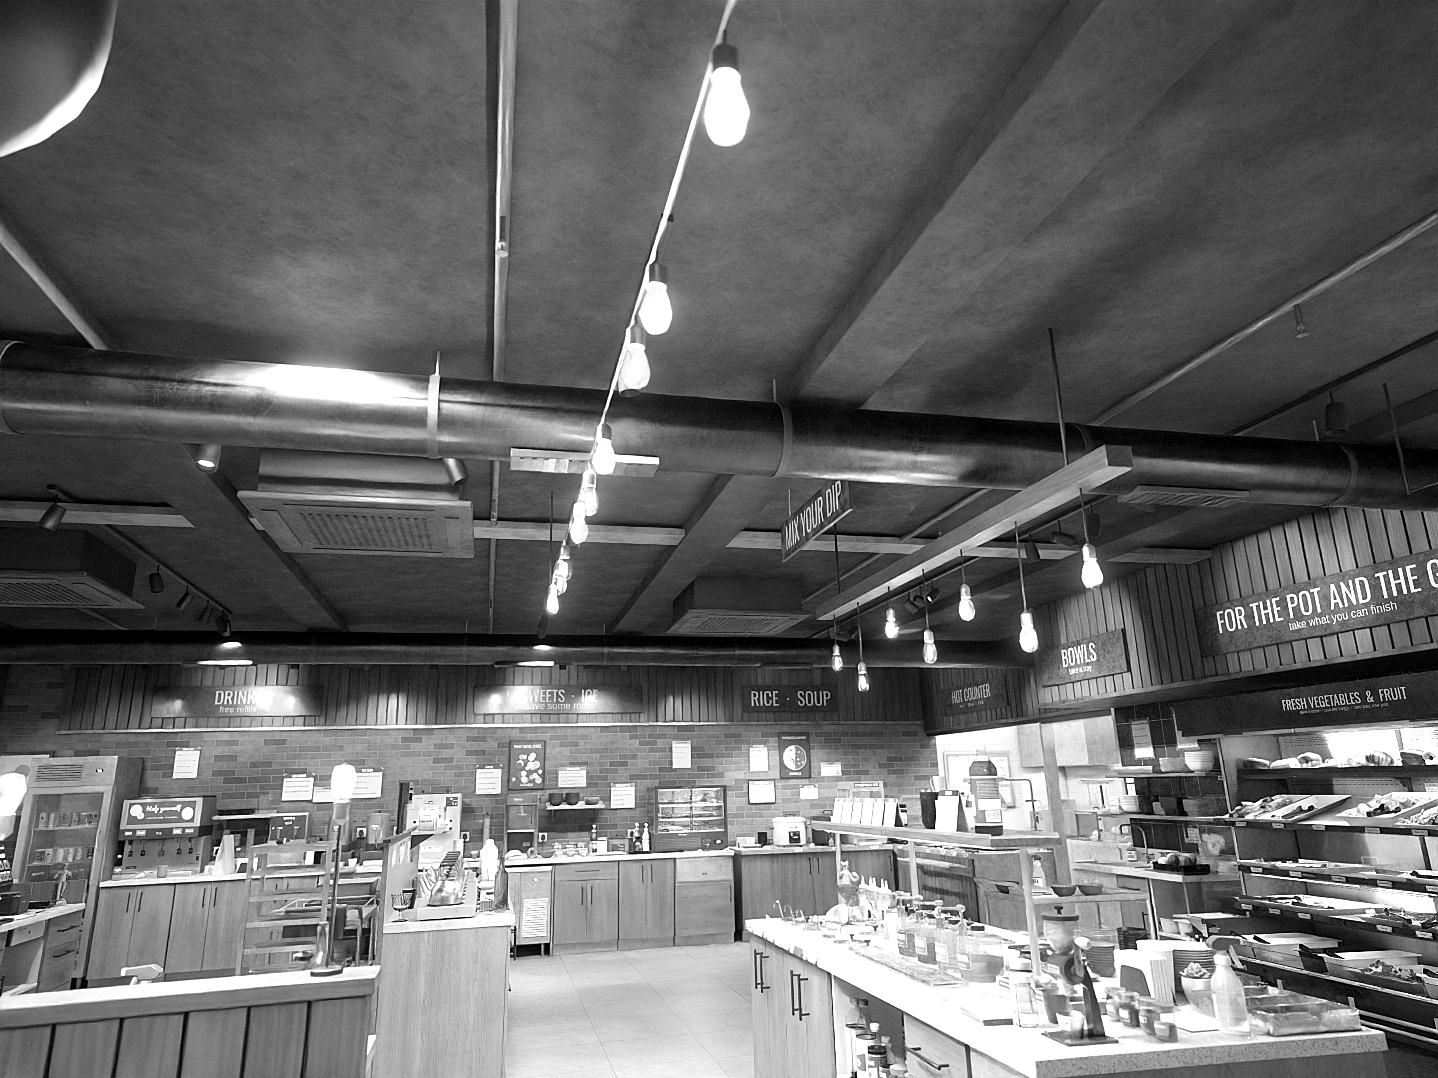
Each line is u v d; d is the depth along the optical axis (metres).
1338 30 1.943
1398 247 2.736
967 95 2.078
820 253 2.666
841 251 2.659
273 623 8.001
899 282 2.657
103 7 1.612
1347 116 2.192
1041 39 1.925
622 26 1.868
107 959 8.400
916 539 5.649
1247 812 5.942
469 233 2.533
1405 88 2.113
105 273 2.698
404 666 10.294
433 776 10.091
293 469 3.941
